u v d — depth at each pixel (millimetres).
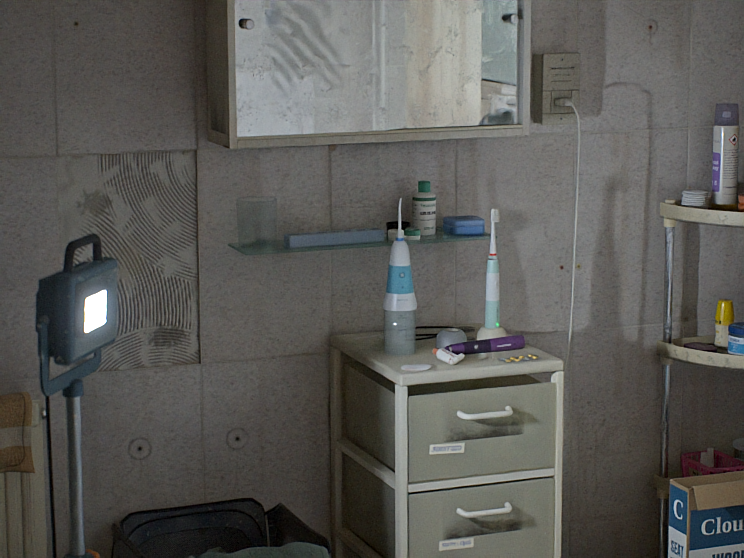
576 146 3907
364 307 3791
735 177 3948
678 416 4110
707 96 4002
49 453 2883
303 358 3761
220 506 3719
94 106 3520
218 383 3703
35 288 3537
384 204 3770
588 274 3968
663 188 4000
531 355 3547
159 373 3655
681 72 3969
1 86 3450
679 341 4046
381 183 3760
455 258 3848
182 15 3552
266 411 3751
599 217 3955
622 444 4069
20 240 3511
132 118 3550
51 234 3531
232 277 3677
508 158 3854
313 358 3769
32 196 3505
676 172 4005
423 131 3617
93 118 3523
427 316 3846
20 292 3528
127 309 3619
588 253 3959
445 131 3633
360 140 3571
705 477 3773
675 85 3969
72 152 3519
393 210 3779
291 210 3699
